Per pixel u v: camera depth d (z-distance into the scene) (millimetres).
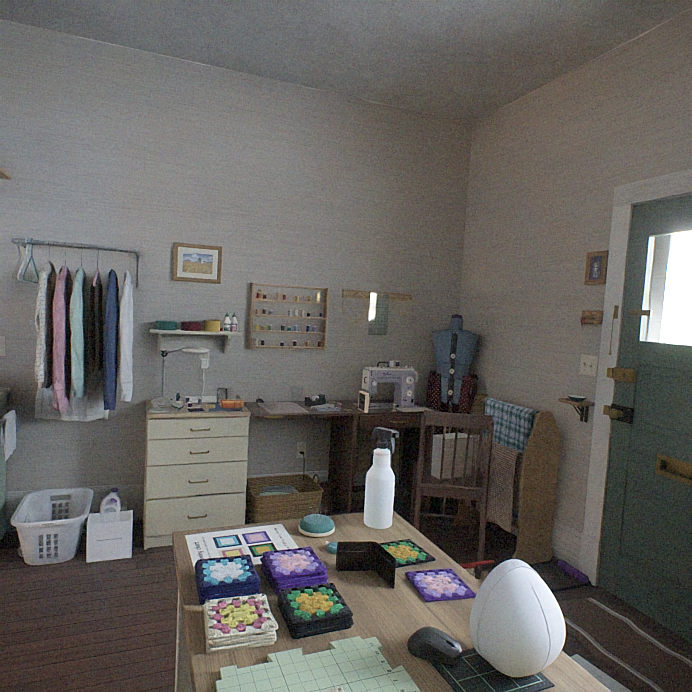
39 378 2567
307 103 3478
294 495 3226
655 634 2352
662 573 2441
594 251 2864
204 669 916
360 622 1079
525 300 3366
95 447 3182
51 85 2933
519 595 910
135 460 3274
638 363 2575
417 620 1097
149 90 3119
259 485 3501
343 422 3476
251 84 3334
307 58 3074
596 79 2880
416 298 3912
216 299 3371
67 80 2959
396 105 3698
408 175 3799
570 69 3032
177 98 3180
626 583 2607
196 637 1002
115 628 2201
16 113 2884
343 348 3729
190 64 3190
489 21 2587
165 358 3287
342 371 3742
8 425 2656
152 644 2111
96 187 3061
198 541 1402
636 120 2640
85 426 3151
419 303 3925
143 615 2302
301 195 3518
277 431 3601
